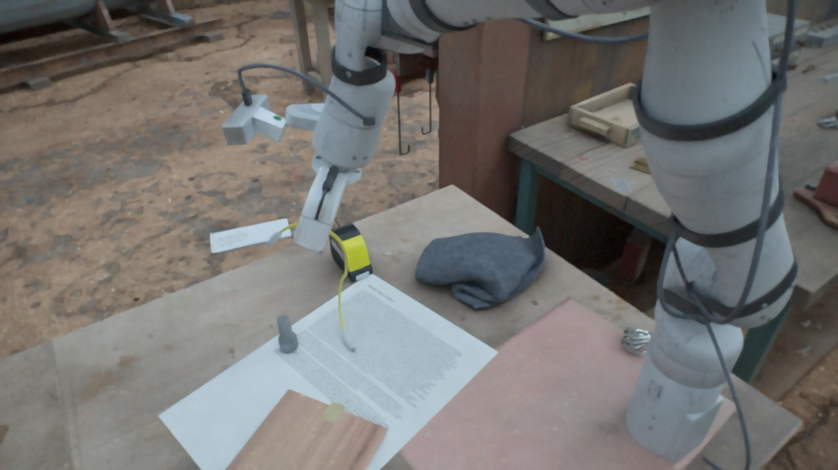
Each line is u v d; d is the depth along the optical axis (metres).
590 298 0.953
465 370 0.826
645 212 1.094
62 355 0.866
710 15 0.338
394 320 0.916
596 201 1.238
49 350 0.875
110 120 3.586
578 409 0.766
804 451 1.562
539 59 1.358
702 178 0.396
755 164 0.388
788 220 1.034
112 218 2.623
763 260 0.477
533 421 0.751
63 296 2.166
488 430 0.741
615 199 1.145
